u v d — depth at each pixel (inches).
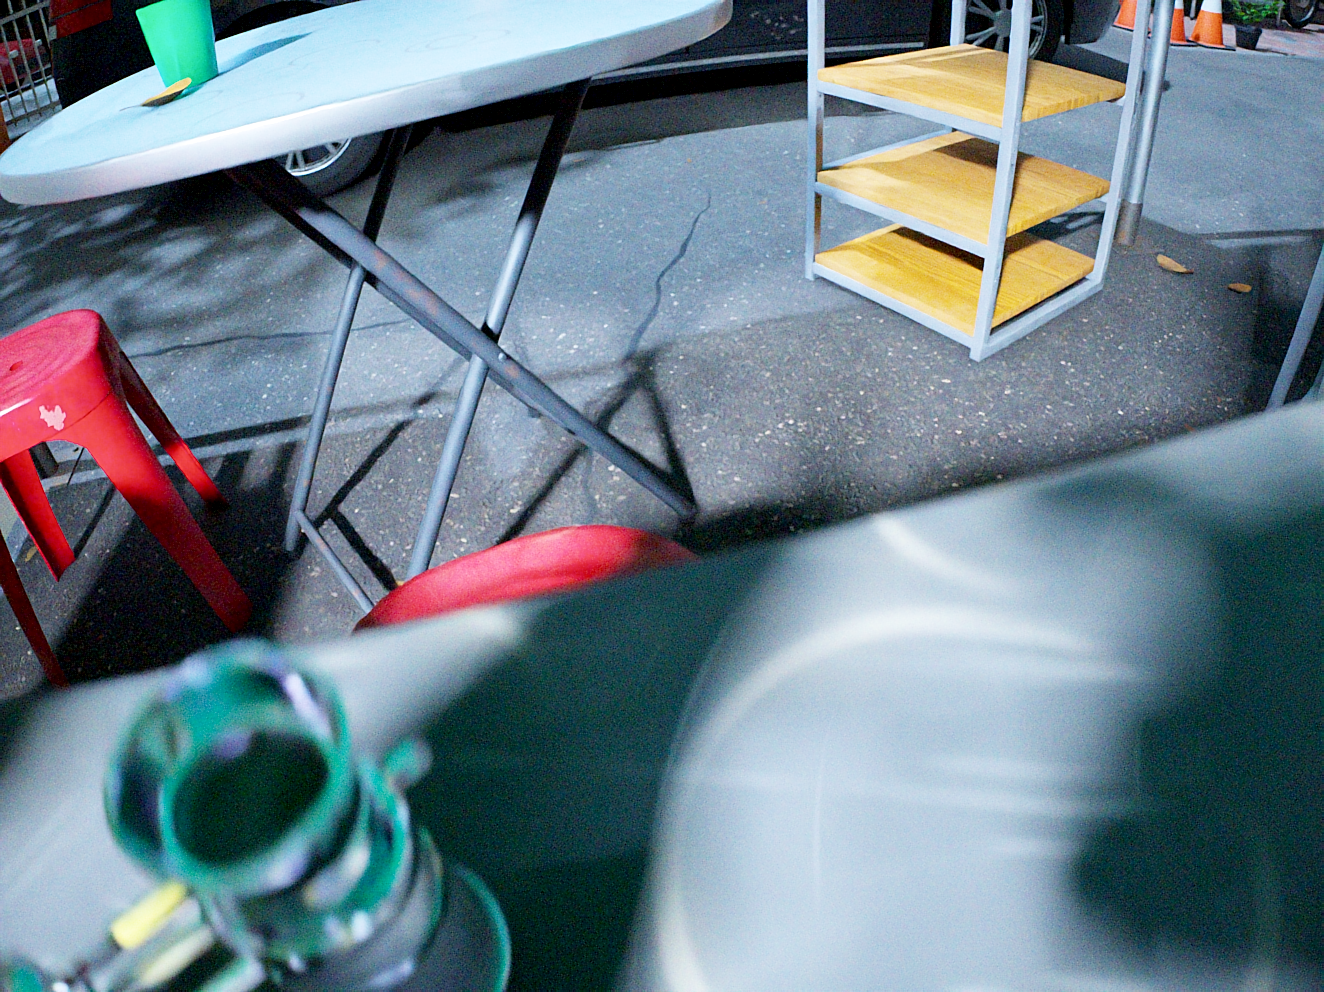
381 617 20.68
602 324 67.59
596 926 3.75
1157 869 3.59
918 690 4.69
